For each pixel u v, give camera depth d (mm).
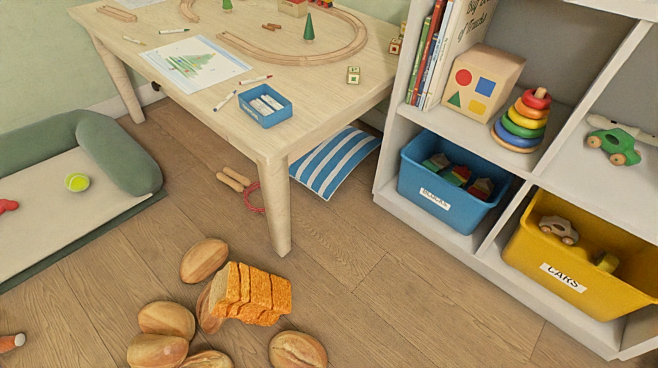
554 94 917
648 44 746
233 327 886
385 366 834
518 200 776
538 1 835
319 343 817
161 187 1200
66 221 1026
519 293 945
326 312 922
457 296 965
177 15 1128
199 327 883
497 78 752
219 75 875
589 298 824
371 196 1214
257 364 828
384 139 967
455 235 1014
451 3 674
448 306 944
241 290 789
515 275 929
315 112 778
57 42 1192
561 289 867
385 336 883
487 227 1038
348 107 809
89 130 1182
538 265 874
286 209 888
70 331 868
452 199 957
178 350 727
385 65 941
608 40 786
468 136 801
